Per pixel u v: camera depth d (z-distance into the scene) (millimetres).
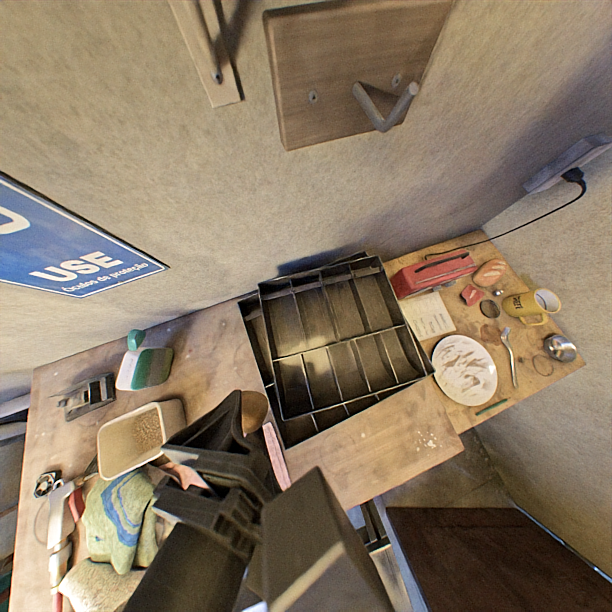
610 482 547
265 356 396
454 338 509
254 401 192
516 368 500
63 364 392
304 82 116
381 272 360
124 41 87
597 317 468
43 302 227
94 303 268
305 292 383
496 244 642
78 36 81
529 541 765
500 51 151
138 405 367
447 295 570
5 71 82
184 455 115
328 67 113
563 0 132
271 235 280
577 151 344
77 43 83
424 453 341
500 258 614
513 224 575
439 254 618
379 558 301
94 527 257
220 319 426
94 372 387
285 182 201
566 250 482
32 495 318
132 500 262
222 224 223
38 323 260
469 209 469
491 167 319
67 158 117
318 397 310
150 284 278
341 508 77
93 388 357
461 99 180
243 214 221
